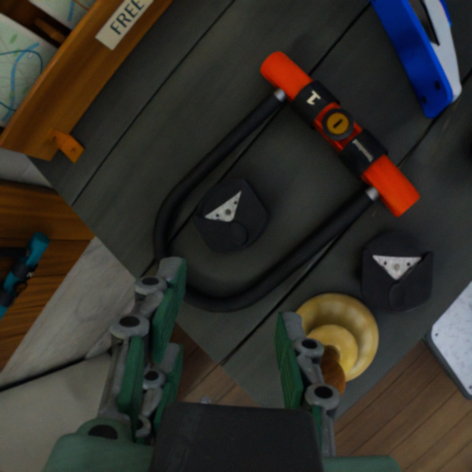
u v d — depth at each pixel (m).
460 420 1.036
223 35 0.383
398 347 0.322
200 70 0.391
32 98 0.362
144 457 0.088
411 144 0.321
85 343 1.262
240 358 0.371
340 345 0.284
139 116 0.413
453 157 0.308
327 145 0.348
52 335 1.012
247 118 0.352
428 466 1.060
